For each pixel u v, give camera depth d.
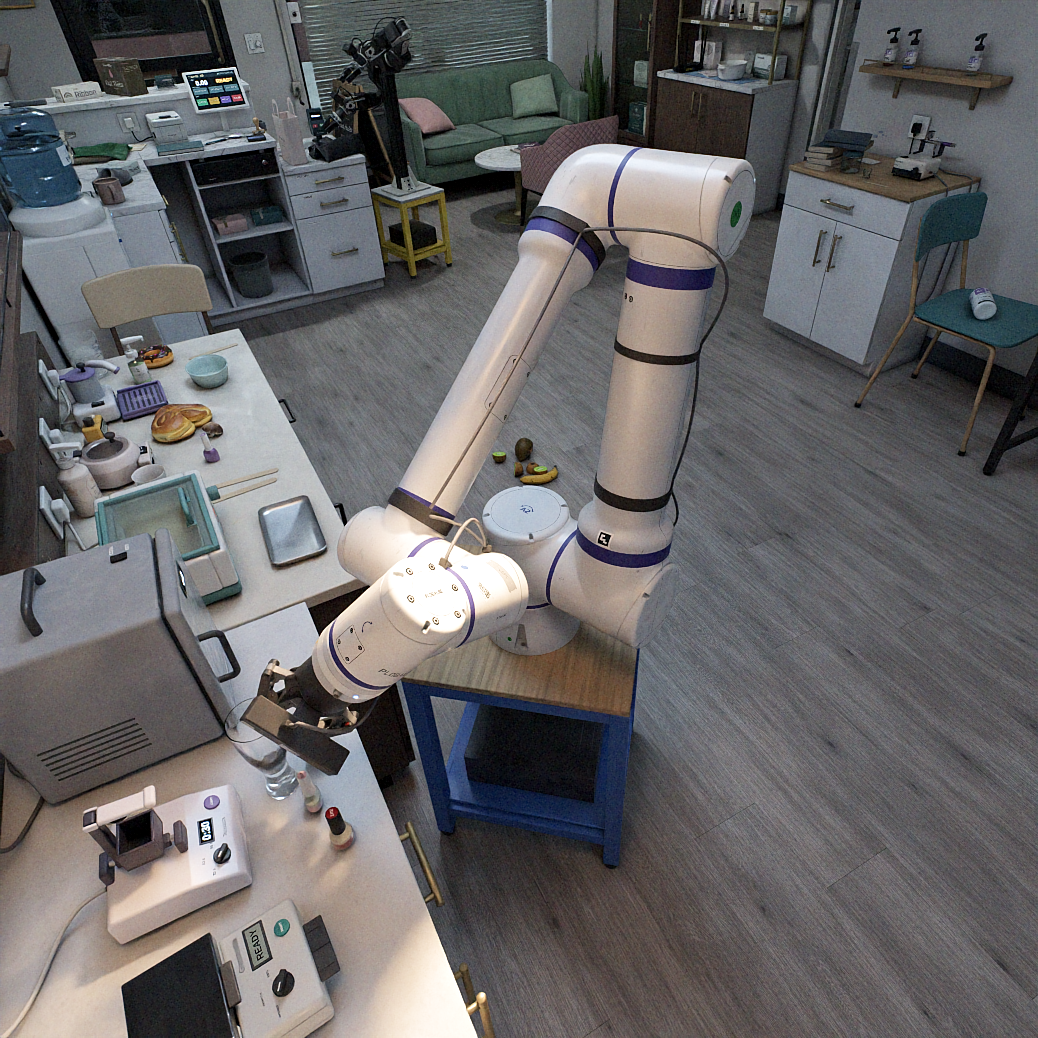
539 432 3.100
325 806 0.968
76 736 0.936
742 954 1.517
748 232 4.866
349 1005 0.791
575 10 6.137
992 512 2.547
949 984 1.464
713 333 3.740
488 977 1.508
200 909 0.876
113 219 2.878
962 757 1.836
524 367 0.938
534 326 0.894
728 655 2.117
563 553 1.201
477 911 1.607
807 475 2.766
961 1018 1.421
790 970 1.492
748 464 2.841
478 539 0.912
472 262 4.715
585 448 2.987
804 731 1.912
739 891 1.612
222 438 1.775
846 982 1.472
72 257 2.584
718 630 2.192
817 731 1.910
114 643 0.882
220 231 3.894
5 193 2.704
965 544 2.430
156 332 2.850
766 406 3.165
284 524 1.497
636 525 1.096
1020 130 2.745
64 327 2.691
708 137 5.034
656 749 1.891
